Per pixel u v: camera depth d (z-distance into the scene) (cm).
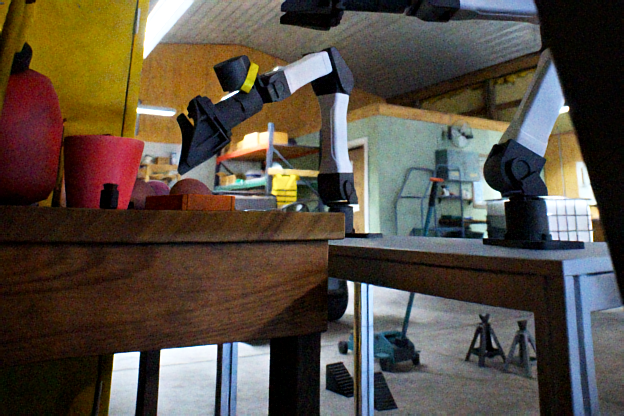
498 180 78.6
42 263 54.0
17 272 52.6
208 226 63.5
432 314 489.8
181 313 60.6
